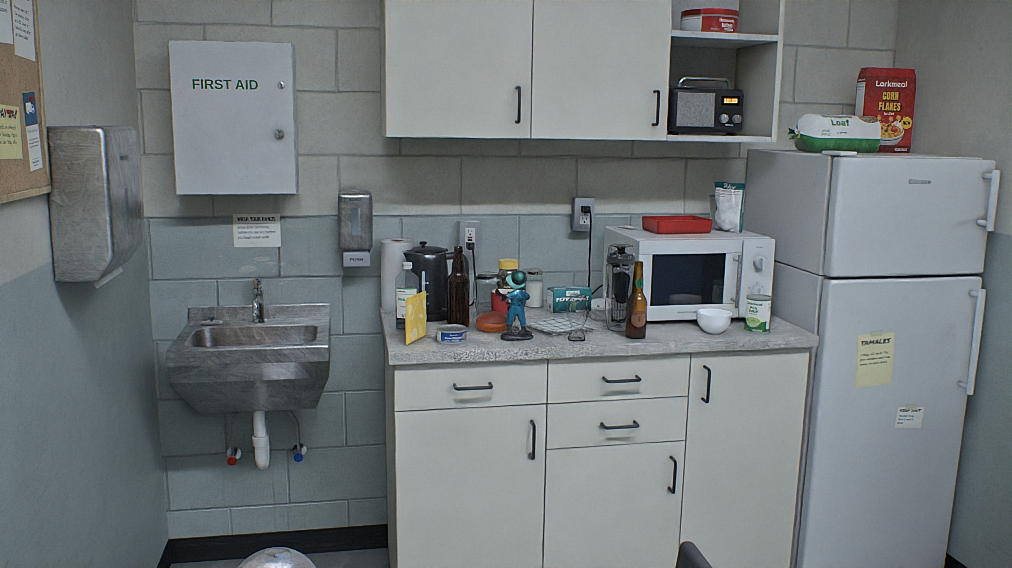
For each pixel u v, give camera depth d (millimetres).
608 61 2514
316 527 2950
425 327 2419
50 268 1784
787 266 2742
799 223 2660
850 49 3006
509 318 2388
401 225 2807
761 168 2896
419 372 2292
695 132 2939
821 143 2701
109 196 1793
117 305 2305
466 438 2356
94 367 2080
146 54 2549
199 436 2806
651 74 2548
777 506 2606
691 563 1294
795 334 2512
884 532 2710
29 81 1646
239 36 2593
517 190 2862
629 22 2504
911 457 2674
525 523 2443
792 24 2945
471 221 2821
